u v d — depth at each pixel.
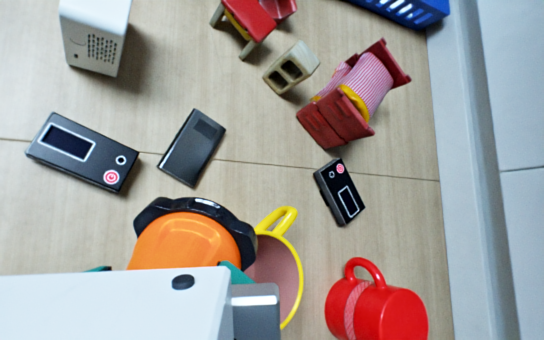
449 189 0.560
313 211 0.429
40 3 0.308
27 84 0.292
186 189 0.349
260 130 0.407
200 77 0.378
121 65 0.336
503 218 0.501
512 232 0.447
